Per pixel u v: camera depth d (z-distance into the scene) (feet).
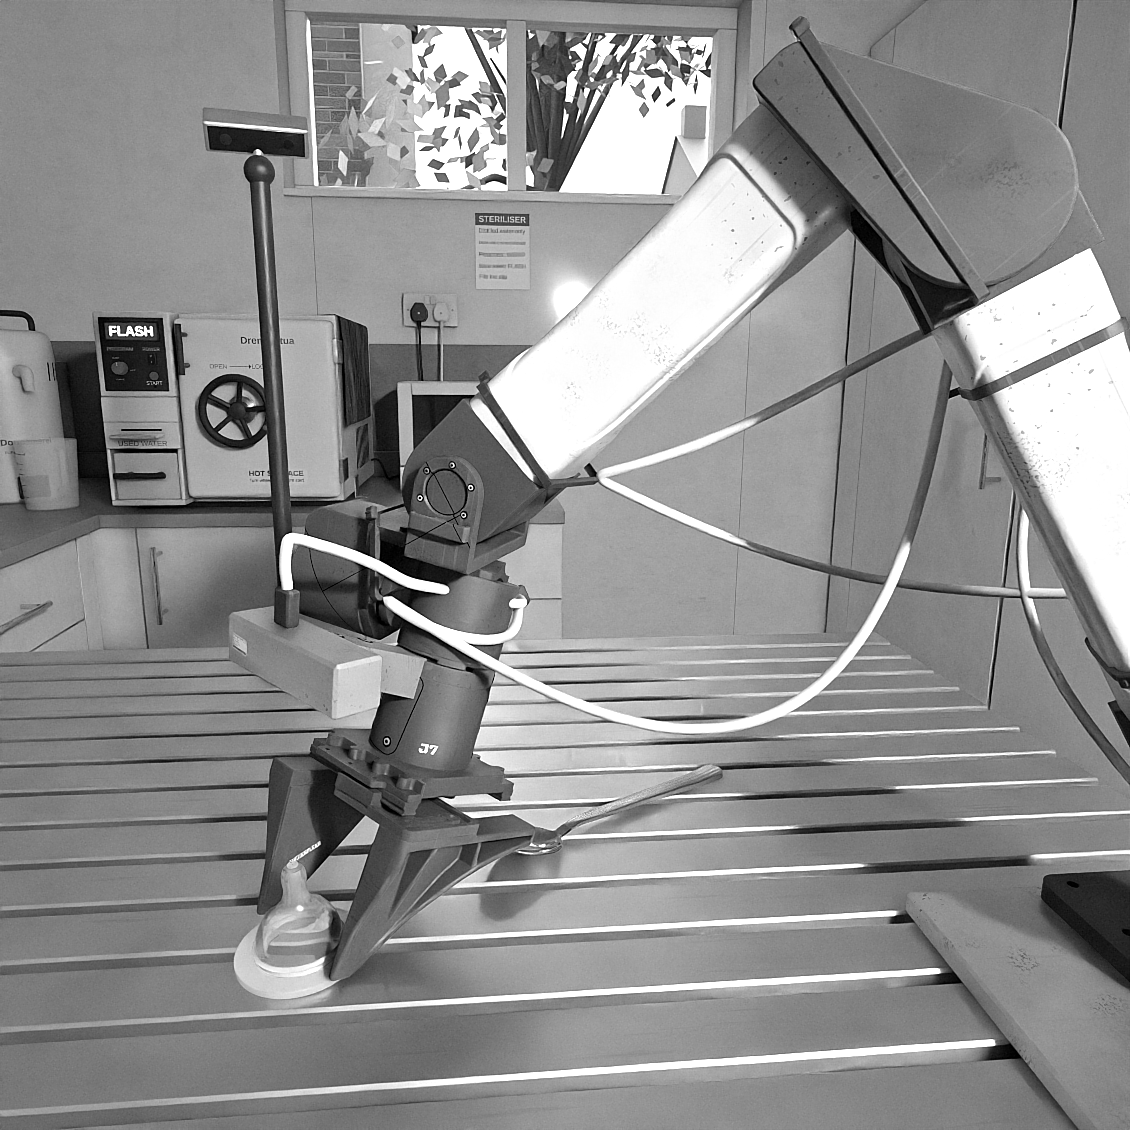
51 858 1.675
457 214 7.459
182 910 1.516
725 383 7.989
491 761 2.103
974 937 1.394
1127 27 4.457
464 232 7.497
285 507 2.740
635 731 2.284
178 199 7.238
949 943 1.381
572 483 1.379
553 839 1.736
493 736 2.247
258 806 1.879
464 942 1.452
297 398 5.696
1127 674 1.083
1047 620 5.155
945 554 6.295
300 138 2.515
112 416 5.611
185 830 1.779
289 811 1.462
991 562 5.721
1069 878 1.503
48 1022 1.254
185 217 7.273
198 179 7.218
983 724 2.343
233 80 7.080
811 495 8.300
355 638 1.379
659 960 1.394
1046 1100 1.130
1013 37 5.413
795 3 7.331
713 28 7.715
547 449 1.285
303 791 1.478
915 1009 1.290
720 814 1.857
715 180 1.143
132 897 1.552
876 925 1.486
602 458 8.040
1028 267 1.026
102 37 6.929
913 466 6.751
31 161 7.078
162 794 1.930
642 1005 1.295
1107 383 1.046
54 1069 1.170
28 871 1.631
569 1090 1.176
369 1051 1.204
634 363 1.242
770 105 1.052
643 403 1.311
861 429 7.678
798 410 8.106
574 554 8.218
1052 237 0.978
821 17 7.374
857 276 7.720
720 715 2.402
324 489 5.842
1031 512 1.145
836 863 1.674
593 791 1.955
